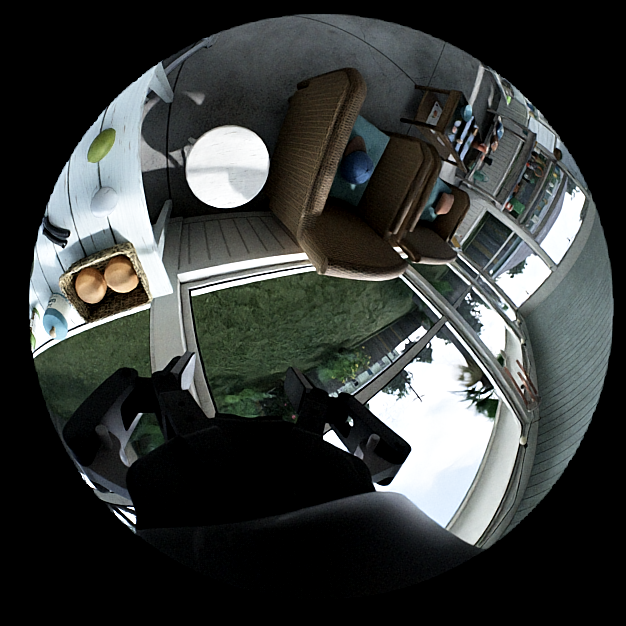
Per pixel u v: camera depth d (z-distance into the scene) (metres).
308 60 0.363
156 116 0.279
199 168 0.397
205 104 0.387
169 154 0.484
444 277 8.603
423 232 1.528
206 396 0.346
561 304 0.925
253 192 0.581
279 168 0.664
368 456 0.061
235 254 0.698
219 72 0.263
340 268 0.588
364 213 1.072
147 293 0.305
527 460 0.292
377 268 0.686
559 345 0.697
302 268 0.813
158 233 0.452
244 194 0.567
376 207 0.991
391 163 0.818
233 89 0.388
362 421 0.079
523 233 1.523
